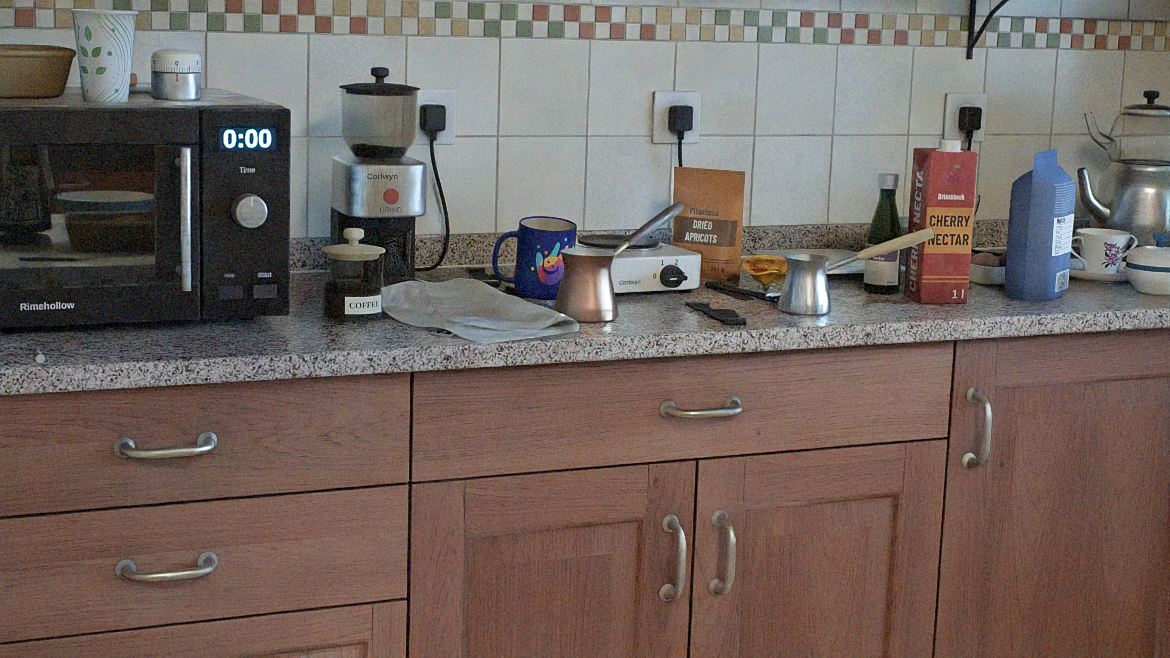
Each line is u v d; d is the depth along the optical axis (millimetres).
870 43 3142
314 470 2256
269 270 2332
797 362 2516
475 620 2390
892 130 3191
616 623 2475
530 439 2370
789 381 2516
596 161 2970
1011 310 2665
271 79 2730
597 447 2412
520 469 2371
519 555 2397
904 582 2656
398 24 2794
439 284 2648
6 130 2172
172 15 2654
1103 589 2816
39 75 2289
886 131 3187
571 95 2932
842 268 2889
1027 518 2730
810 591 2593
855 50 3133
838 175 3162
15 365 2076
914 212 2709
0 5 2555
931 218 2667
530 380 2355
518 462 2368
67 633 2166
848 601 2623
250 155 2296
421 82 2825
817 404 2541
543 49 2899
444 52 2832
